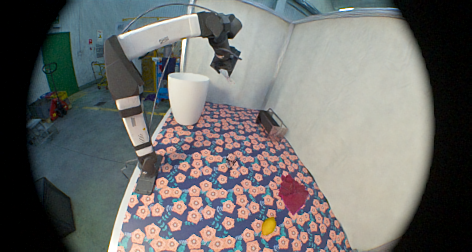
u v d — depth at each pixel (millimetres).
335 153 443
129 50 139
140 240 176
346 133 394
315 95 600
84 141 915
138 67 2027
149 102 2314
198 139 622
